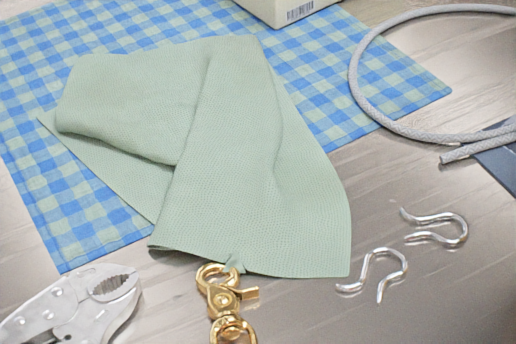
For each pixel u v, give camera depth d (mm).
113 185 638
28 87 752
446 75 705
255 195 594
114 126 664
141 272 571
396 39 754
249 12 811
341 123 669
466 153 618
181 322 534
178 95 709
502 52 723
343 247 568
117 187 636
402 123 663
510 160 613
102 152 669
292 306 535
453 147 635
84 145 678
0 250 599
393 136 652
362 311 525
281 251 568
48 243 599
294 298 540
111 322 522
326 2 798
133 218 611
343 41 758
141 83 722
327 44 756
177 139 658
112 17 829
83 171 656
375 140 651
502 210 578
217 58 715
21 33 824
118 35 802
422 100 681
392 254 556
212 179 614
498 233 562
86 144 679
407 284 538
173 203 599
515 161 611
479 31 752
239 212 592
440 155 619
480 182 602
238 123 663
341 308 529
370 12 793
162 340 524
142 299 552
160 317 539
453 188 601
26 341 514
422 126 658
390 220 584
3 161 677
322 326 520
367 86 703
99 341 510
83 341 508
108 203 626
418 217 576
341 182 619
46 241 601
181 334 527
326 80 714
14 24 839
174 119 680
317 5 793
